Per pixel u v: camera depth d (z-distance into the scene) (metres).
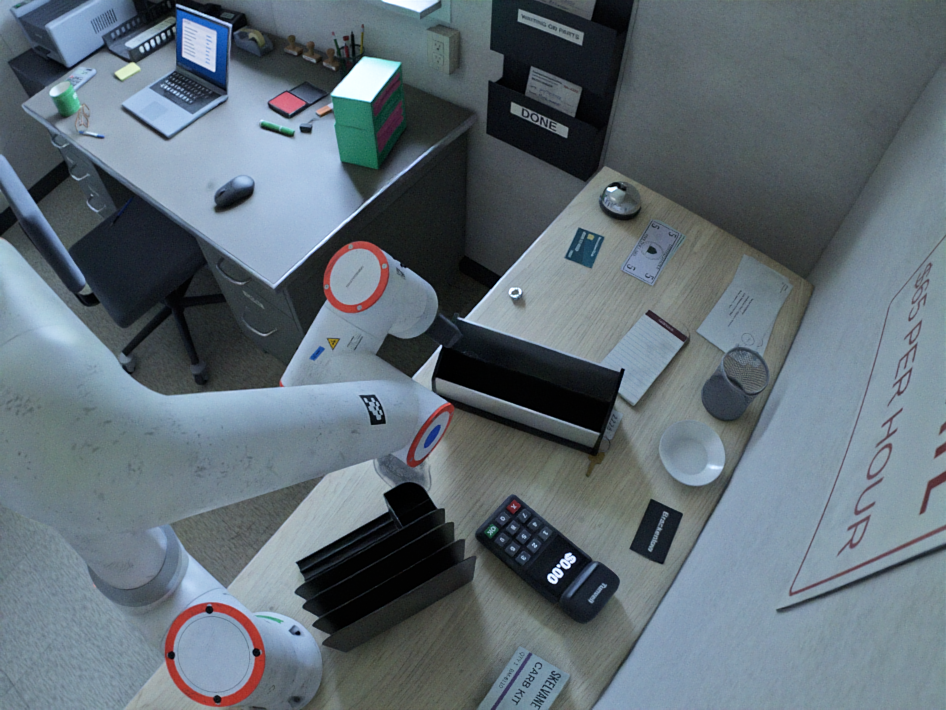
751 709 0.313
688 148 1.256
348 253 0.649
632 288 1.060
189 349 1.920
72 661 1.480
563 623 0.777
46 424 0.253
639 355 0.982
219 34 1.498
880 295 0.574
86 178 1.933
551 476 0.885
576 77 1.225
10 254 0.329
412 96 1.614
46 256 1.266
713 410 0.938
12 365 0.253
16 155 2.222
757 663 0.355
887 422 0.375
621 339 1.006
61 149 1.904
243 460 0.360
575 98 1.335
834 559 0.337
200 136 1.539
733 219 1.316
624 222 1.140
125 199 1.943
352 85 1.314
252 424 0.377
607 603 0.791
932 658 0.188
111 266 1.660
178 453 0.308
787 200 1.178
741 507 0.704
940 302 0.373
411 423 0.598
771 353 0.998
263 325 1.699
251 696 0.545
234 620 0.573
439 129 1.538
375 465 0.889
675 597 0.734
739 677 0.367
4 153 2.163
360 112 1.317
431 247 1.847
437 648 0.759
